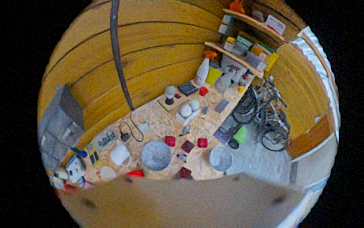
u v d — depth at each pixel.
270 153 1.716
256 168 1.446
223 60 0.737
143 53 0.318
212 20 0.369
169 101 0.544
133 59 0.304
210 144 0.505
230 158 0.426
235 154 1.540
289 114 1.477
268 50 0.404
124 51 0.243
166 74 0.537
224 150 0.454
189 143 0.452
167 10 0.195
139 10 0.133
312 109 0.784
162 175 0.370
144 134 0.453
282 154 1.791
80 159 0.239
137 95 0.487
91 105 0.261
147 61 0.368
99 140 0.349
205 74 0.658
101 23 0.077
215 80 0.826
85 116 0.252
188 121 0.543
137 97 0.487
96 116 0.315
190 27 0.350
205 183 0.061
